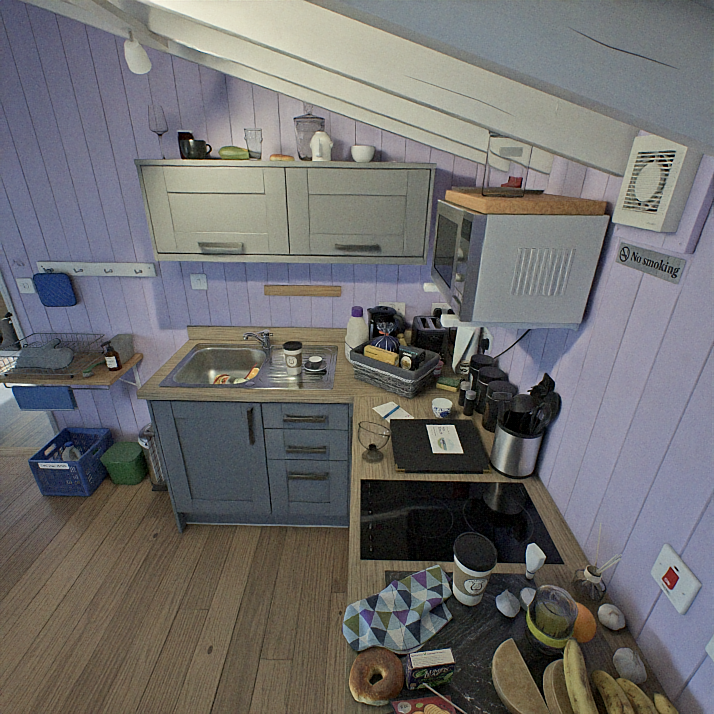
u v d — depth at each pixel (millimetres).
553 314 1031
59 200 2008
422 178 1648
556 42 482
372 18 483
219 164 1634
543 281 995
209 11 792
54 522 2224
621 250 915
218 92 1798
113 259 2131
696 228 701
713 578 668
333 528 2209
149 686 1528
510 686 747
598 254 964
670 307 771
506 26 476
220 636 1694
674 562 739
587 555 1031
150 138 1882
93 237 2084
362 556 1024
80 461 2296
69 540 2119
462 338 1875
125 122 1856
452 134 1226
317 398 1760
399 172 1640
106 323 2290
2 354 4176
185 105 1823
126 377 2441
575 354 1104
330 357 2114
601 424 982
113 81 1788
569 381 1133
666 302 782
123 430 2612
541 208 920
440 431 1472
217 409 1820
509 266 980
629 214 820
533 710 713
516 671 767
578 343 1090
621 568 898
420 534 1088
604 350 975
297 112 1826
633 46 482
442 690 763
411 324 2259
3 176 1965
